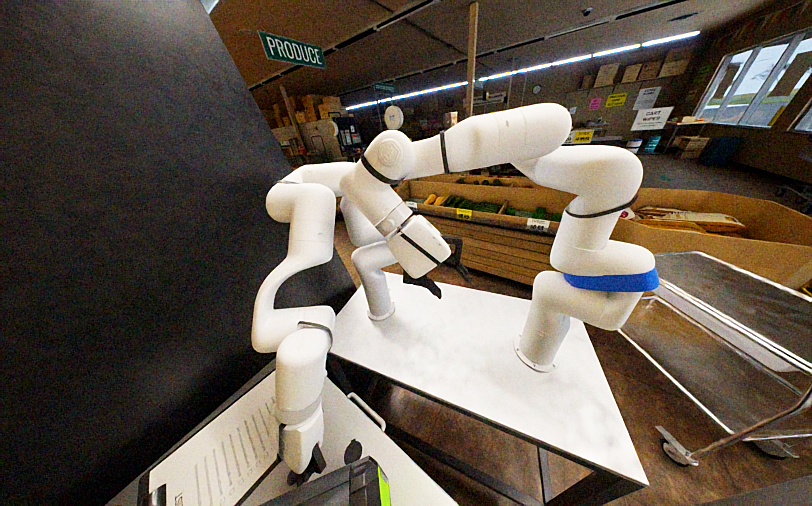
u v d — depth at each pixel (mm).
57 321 344
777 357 630
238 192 513
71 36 305
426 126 9170
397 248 371
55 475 374
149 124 380
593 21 4251
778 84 4058
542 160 404
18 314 315
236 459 429
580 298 424
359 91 9003
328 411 492
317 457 344
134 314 412
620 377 1223
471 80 3642
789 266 1018
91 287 364
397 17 3164
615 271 366
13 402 326
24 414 336
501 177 2066
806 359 594
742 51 5061
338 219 3963
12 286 307
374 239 618
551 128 295
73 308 354
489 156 317
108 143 349
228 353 569
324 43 3998
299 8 2846
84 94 323
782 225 1287
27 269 314
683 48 6473
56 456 370
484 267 1990
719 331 771
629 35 5499
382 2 2915
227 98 460
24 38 280
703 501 822
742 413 776
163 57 377
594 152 309
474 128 303
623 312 379
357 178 322
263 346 333
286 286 671
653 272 346
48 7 288
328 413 488
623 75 7420
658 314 1168
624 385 1186
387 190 343
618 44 6213
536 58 6779
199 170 447
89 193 344
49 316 337
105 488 429
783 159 3548
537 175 421
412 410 1179
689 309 850
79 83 317
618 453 419
